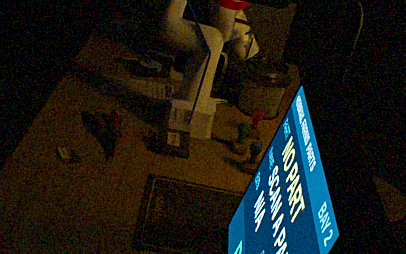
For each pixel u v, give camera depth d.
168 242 1.333
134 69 2.110
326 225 0.629
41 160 1.521
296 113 0.898
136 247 1.297
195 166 1.653
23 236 1.253
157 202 1.460
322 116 0.789
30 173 1.461
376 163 4.219
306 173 0.753
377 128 4.769
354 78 5.708
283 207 0.788
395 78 5.973
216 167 1.672
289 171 0.823
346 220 0.590
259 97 1.976
